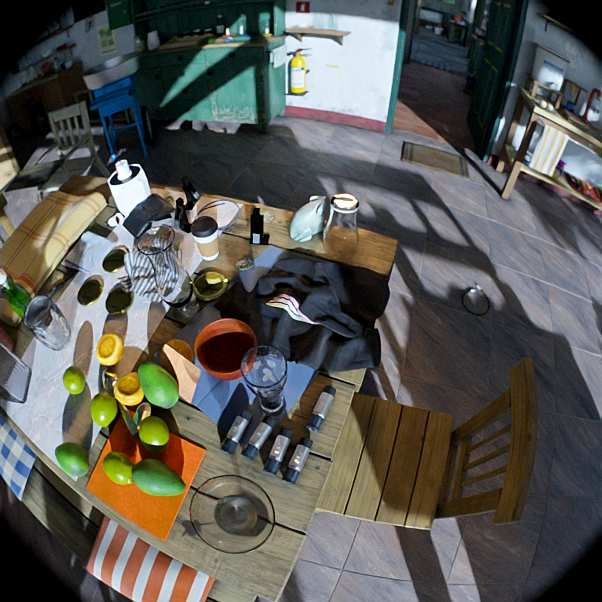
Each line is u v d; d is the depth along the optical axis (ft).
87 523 2.251
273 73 7.953
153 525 1.575
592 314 5.638
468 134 9.950
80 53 8.841
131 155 8.706
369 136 9.160
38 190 4.940
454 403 4.664
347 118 9.389
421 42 21.609
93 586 2.669
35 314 2.056
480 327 5.447
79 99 10.266
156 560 1.988
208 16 7.379
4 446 2.310
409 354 5.154
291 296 2.473
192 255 2.835
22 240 2.802
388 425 3.061
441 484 2.691
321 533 3.609
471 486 3.895
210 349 2.259
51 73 9.286
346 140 8.936
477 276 6.121
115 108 6.958
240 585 1.408
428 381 4.887
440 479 2.721
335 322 2.407
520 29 5.115
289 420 2.057
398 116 10.257
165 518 1.615
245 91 8.044
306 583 3.170
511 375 2.159
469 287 5.956
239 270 2.746
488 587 2.877
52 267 2.704
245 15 7.227
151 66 7.791
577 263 6.535
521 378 2.006
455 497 2.413
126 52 8.803
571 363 4.971
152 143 9.065
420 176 8.010
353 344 2.323
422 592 2.998
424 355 5.143
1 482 3.270
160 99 8.780
